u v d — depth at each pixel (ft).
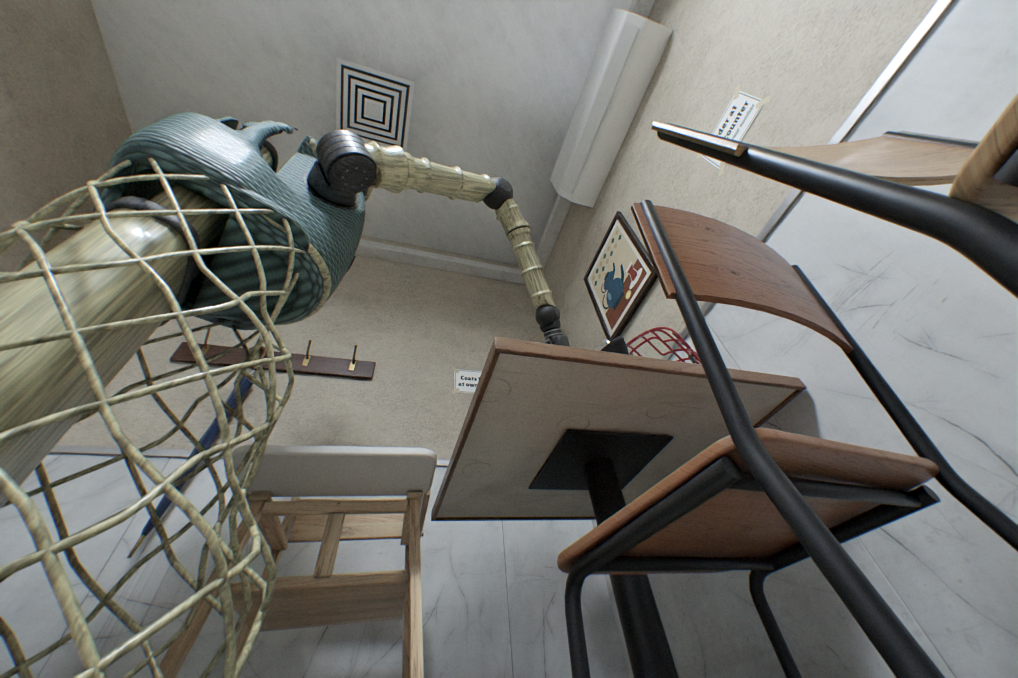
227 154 2.491
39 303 1.543
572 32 6.719
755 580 2.073
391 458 2.824
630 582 2.411
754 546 1.923
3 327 1.428
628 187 5.798
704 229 1.897
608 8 6.556
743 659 2.945
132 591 3.496
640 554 1.768
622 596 2.388
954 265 2.135
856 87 2.797
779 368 3.036
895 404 1.716
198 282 3.077
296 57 6.476
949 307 2.129
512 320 8.099
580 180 6.547
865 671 2.231
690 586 3.537
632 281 5.188
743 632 2.979
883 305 2.430
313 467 2.775
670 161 4.868
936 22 2.380
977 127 2.131
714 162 4.087
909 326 2.287
